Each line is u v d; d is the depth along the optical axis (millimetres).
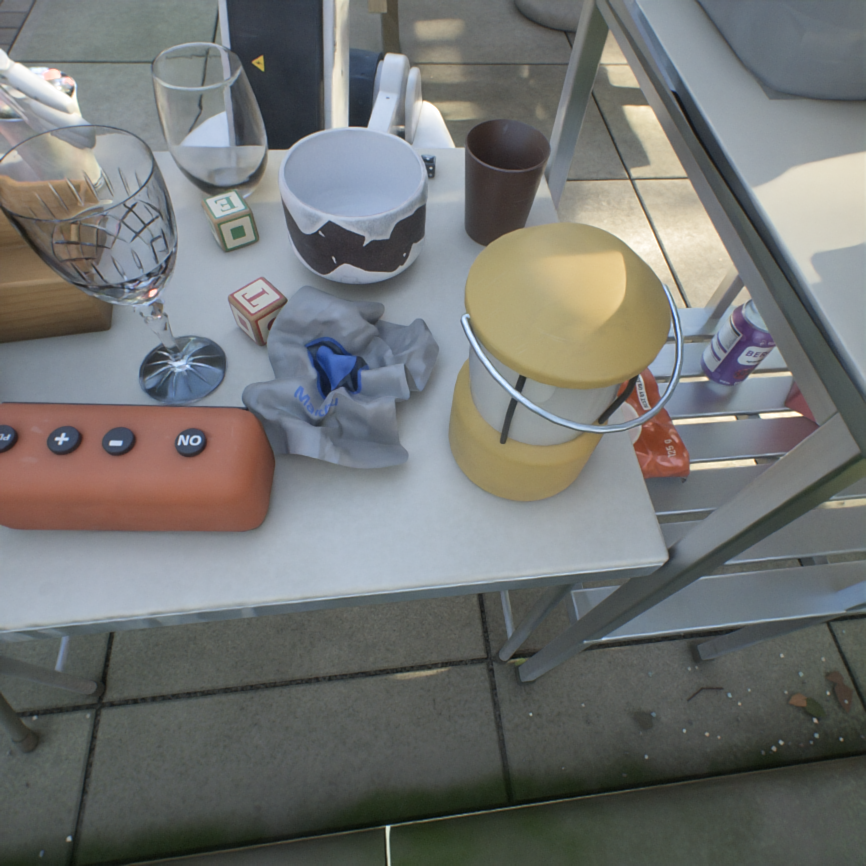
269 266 492
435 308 479
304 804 792
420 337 430
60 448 311
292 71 642
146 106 1599
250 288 432
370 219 409
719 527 328
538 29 1973
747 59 314
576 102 520
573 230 278
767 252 251
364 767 819
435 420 422
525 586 396
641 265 275
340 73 675
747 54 313
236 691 864
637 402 671
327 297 419
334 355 411
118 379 423
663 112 360
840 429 237
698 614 602
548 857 699
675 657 925
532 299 261
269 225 518
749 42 309
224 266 488
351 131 464
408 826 770
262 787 799
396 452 386
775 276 247
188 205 525
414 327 442
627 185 1554
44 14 1815
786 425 735
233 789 796
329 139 466
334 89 659
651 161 1618
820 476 250
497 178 451
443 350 457
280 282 483
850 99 306
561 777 828
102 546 359
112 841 758
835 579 632
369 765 821
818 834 730
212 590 349
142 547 360
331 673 881
